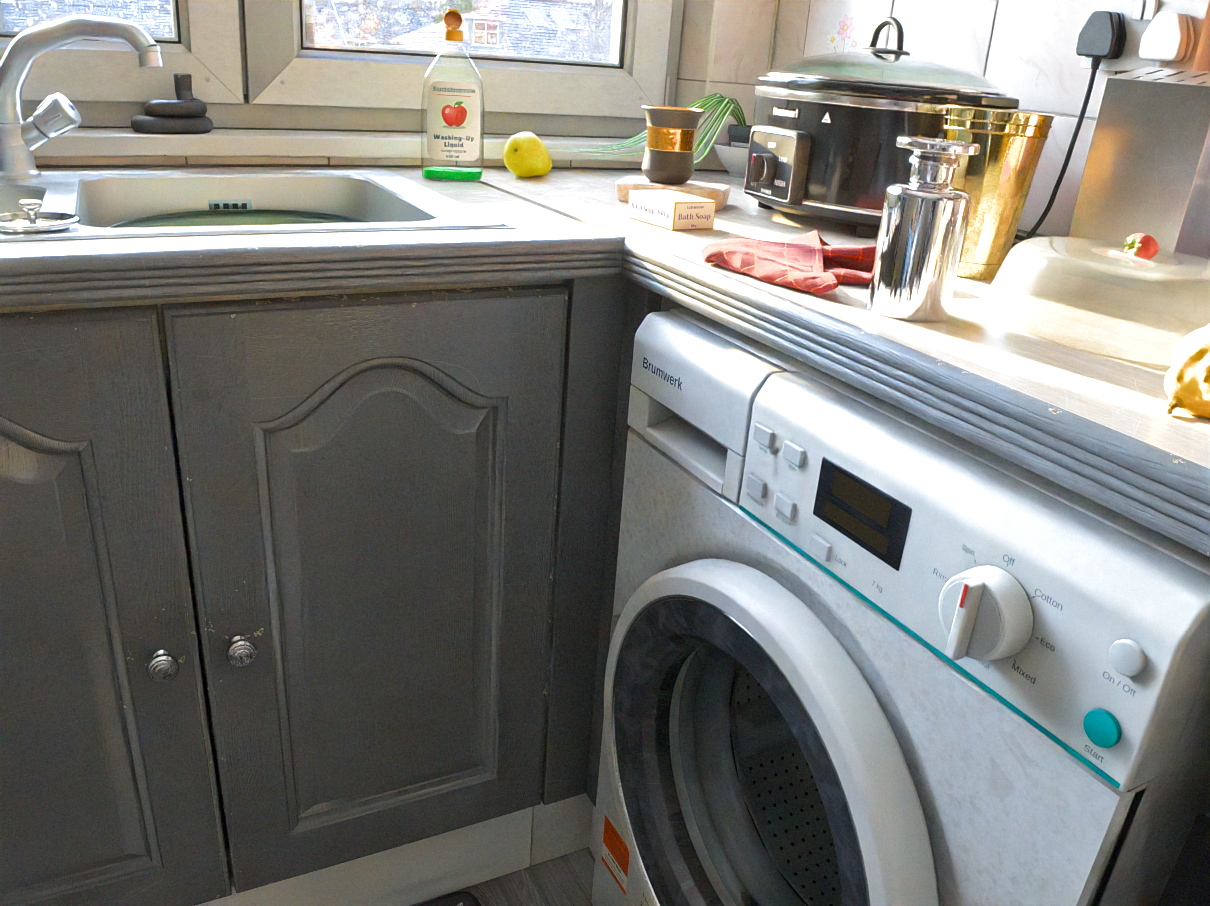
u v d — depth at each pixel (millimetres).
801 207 1122
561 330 998
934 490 617
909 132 1023
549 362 1006
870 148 1044
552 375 1014
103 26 1038
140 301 818
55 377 791
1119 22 1042
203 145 1298
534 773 1230
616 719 1002
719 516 854
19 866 945
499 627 1114
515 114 1600
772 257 848
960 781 623
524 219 1051
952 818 634
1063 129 1170
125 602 893
